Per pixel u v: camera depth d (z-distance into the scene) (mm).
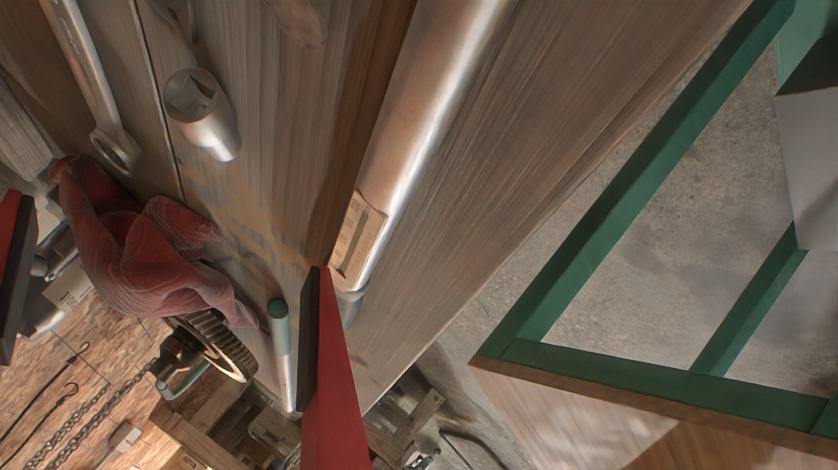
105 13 362
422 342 456
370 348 540
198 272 547
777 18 829
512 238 290
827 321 1403
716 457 546
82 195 550
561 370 639
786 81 833
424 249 348
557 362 649
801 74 825
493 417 3157
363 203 302
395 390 3833
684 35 171
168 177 514
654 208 1453
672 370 569
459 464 4283
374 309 464
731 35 826
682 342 1775
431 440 4237
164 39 343
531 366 666
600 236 743
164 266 525
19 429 1863
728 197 1307
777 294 1045
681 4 165
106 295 560
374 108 278
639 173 758
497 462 3653
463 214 299
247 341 831
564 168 236
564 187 244
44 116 592
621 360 606
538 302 717
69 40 396
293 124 330
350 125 299
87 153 601
